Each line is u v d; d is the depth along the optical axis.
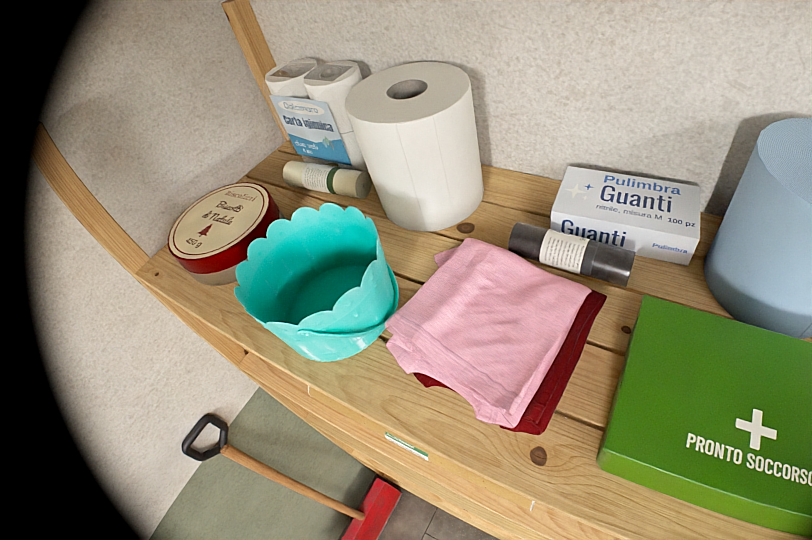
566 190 0.620
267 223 0.644
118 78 0.628
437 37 0.633
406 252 0.644
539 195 0.706
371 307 0.498
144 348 0.794
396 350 0.514
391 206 0.653
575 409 0.451
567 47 0.554
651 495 0.380
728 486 0.309
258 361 0.954
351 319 0.474
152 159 0.729
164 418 0.866
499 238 0.645
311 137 0.768
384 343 0.534
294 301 0.593
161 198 0.766
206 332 0.850
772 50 0.438
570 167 0.658
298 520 1.460
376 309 0.511
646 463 0.332
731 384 0.369
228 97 0.846
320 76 0.689
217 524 1.072
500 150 0.745
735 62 0.468
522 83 0.627
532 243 0.572
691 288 0.544
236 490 1.128
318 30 0.727
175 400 0.888
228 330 0.571
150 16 0.645
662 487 0.361
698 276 0.556
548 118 0.651
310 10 0.700
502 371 0.476
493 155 0.762
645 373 0.388
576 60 0.562
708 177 0.597
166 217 0.785
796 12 0.397
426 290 0.557
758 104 0.489
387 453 0.784
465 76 0.593
